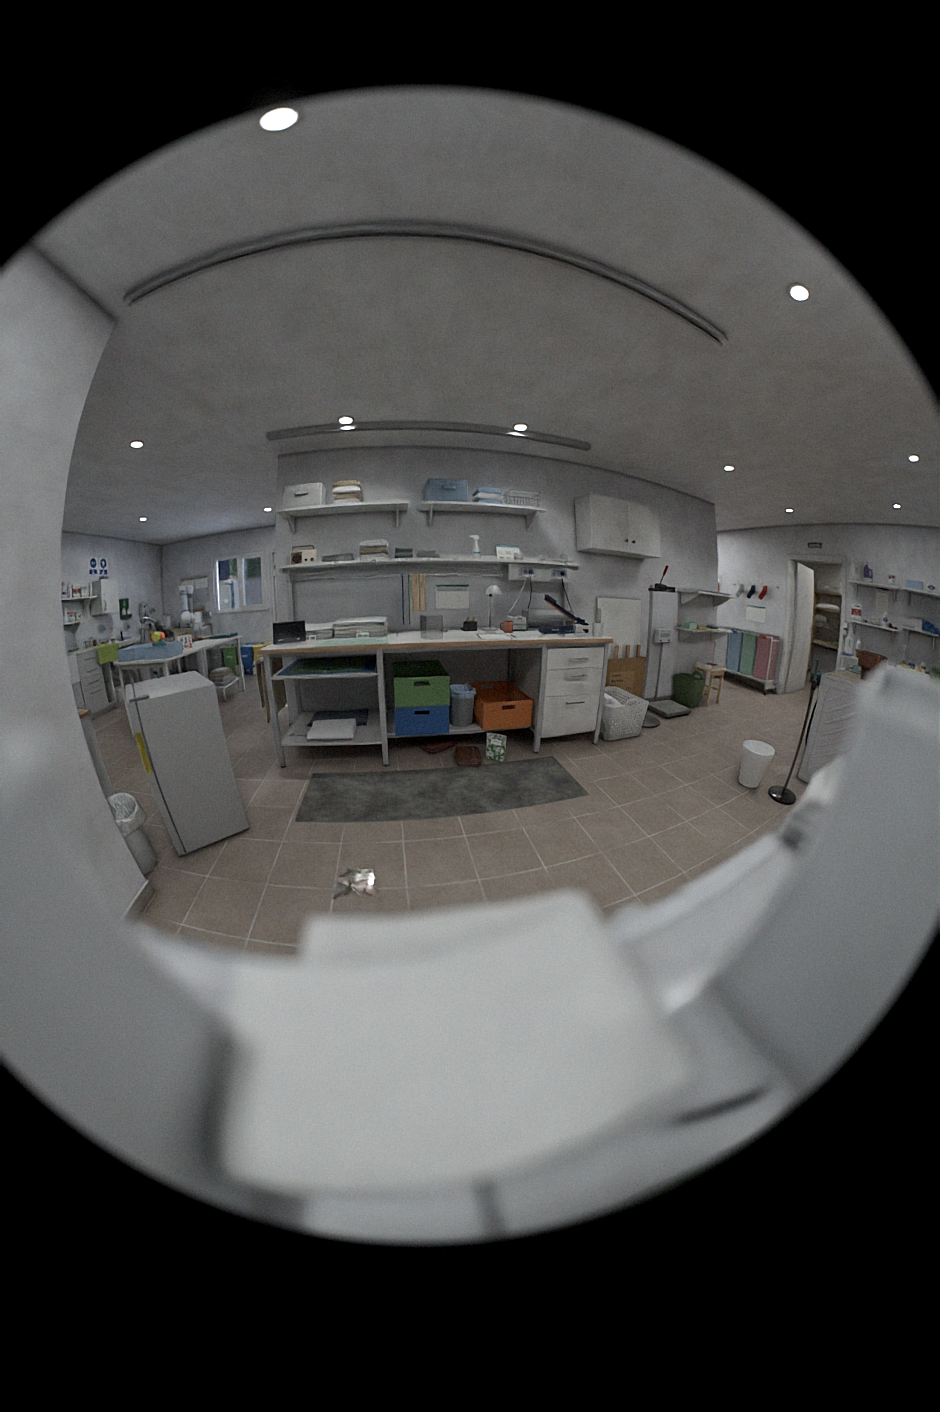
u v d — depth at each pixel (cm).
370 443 249.8
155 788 117.6
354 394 168.9
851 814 7.5
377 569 277.6
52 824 6.3
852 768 8.3
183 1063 5.5
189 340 80.3
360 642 225.1
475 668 308.4
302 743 230.0
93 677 293.4
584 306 77.2
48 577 61.9
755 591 354.2
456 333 111.6
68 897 5.7
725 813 136.2
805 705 258.9
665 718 292.6
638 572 304.9
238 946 85.0
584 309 79.2
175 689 130.4
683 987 16.0
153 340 68.4
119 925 7.8
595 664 239.3
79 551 288.7
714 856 108.7
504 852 146.3
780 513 237.3
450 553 284.7
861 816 6.5
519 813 176.9
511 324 100.6
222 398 141.1
